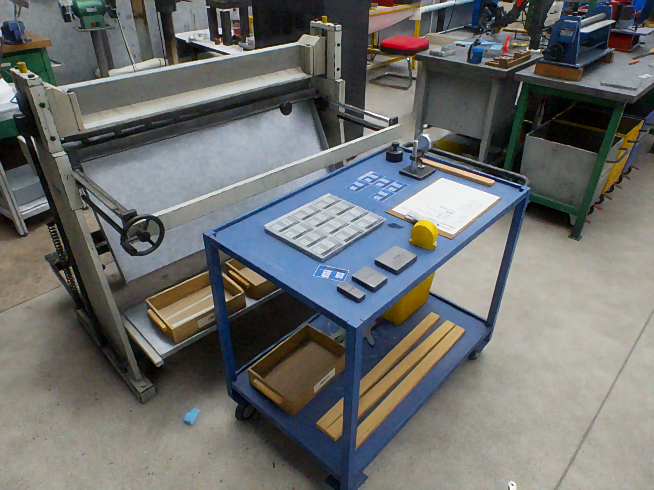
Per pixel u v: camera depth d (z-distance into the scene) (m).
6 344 2.116
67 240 1.657
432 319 1.935
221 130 1.974
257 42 3.201
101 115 1.618
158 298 1.823
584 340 2.147
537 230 2.905
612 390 1.919
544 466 1.652
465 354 1.791
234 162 2.007
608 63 2.828
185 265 2.602
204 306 1.863
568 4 6.413
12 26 3.010
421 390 1.668
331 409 1.579
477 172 1.696
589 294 2.410
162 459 1.669
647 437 1.745
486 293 2.414
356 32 3.199
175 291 1.864
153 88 1.708
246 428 1.771
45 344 2.117
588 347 2.112
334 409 1.579
